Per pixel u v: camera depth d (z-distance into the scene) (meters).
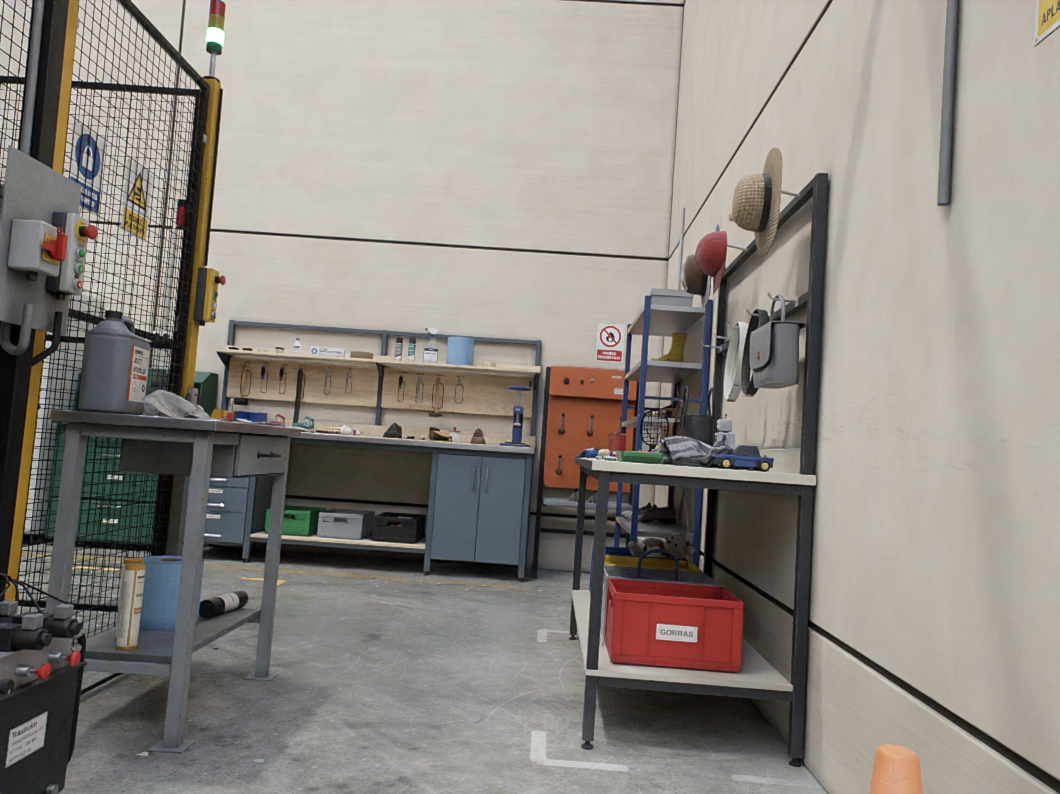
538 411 6.274
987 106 1.656
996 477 1.526
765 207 2.696
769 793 2.251
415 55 6.484
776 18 3.445
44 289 2.171
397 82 6.472
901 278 2.003
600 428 6.137
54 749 1.802
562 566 6.190
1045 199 1.435
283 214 6.417
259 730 2.459
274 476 3.022
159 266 6.420
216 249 6.408
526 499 5.560
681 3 6.473
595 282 6.333
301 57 6.501
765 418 3.167
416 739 2.467
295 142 6.455
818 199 2.581
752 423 3.364
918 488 1.836
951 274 1.752
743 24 4.116
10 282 2.038
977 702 1.544
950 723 1.647
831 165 2.591
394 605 4.456
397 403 6.248
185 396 3.204
